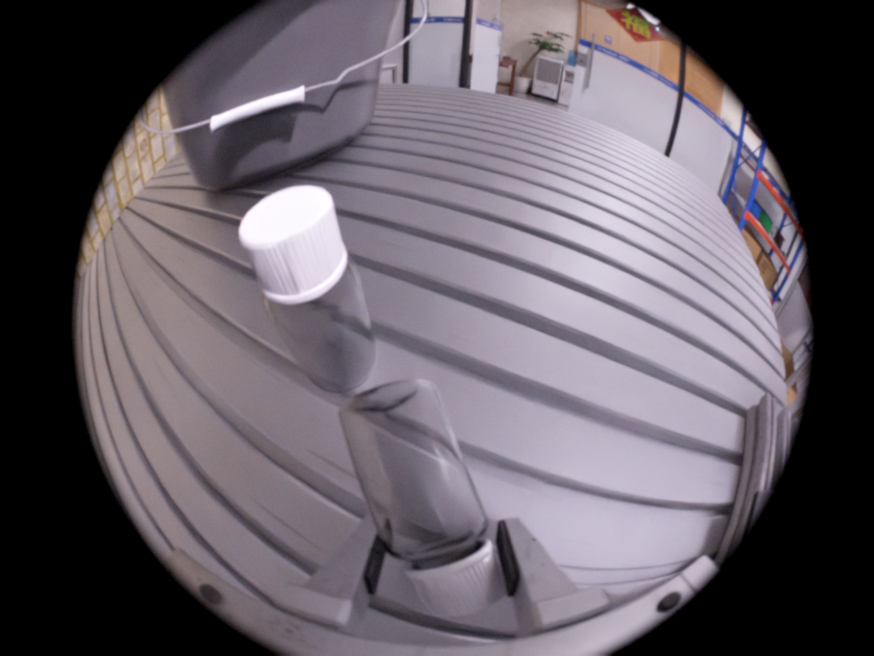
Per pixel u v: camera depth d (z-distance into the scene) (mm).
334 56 158
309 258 73
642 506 105
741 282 201
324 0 84
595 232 205
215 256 190
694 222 253
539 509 100
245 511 97
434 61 2017
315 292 80
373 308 154
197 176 201
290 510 94
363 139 293
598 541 89
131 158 248
